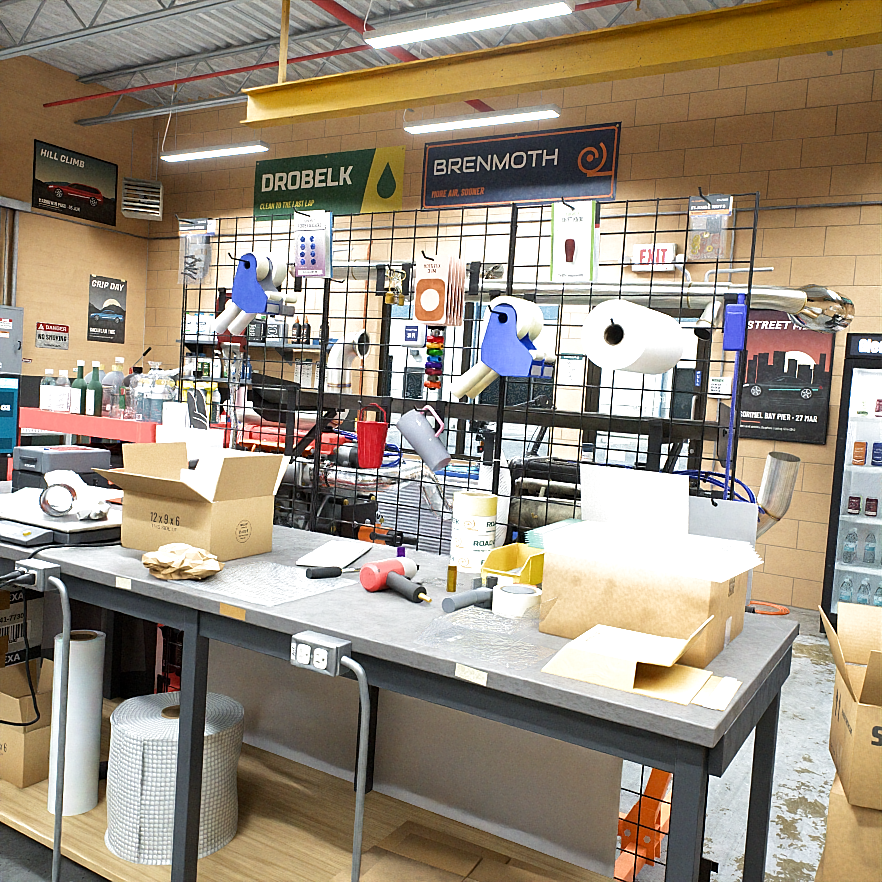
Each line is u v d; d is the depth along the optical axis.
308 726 2.610
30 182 8.131
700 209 1.948
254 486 2.151
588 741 1.358
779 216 5.976
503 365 2.109
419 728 2.400
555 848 2.192
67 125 8.407
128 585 1.866
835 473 5.098
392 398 2.451
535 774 2.217
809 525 5.906
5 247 7.929
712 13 2.790
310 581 1.936
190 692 1.814
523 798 2.235
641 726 1.274
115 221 8.950
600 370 6.686
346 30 6.795
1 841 2.411
